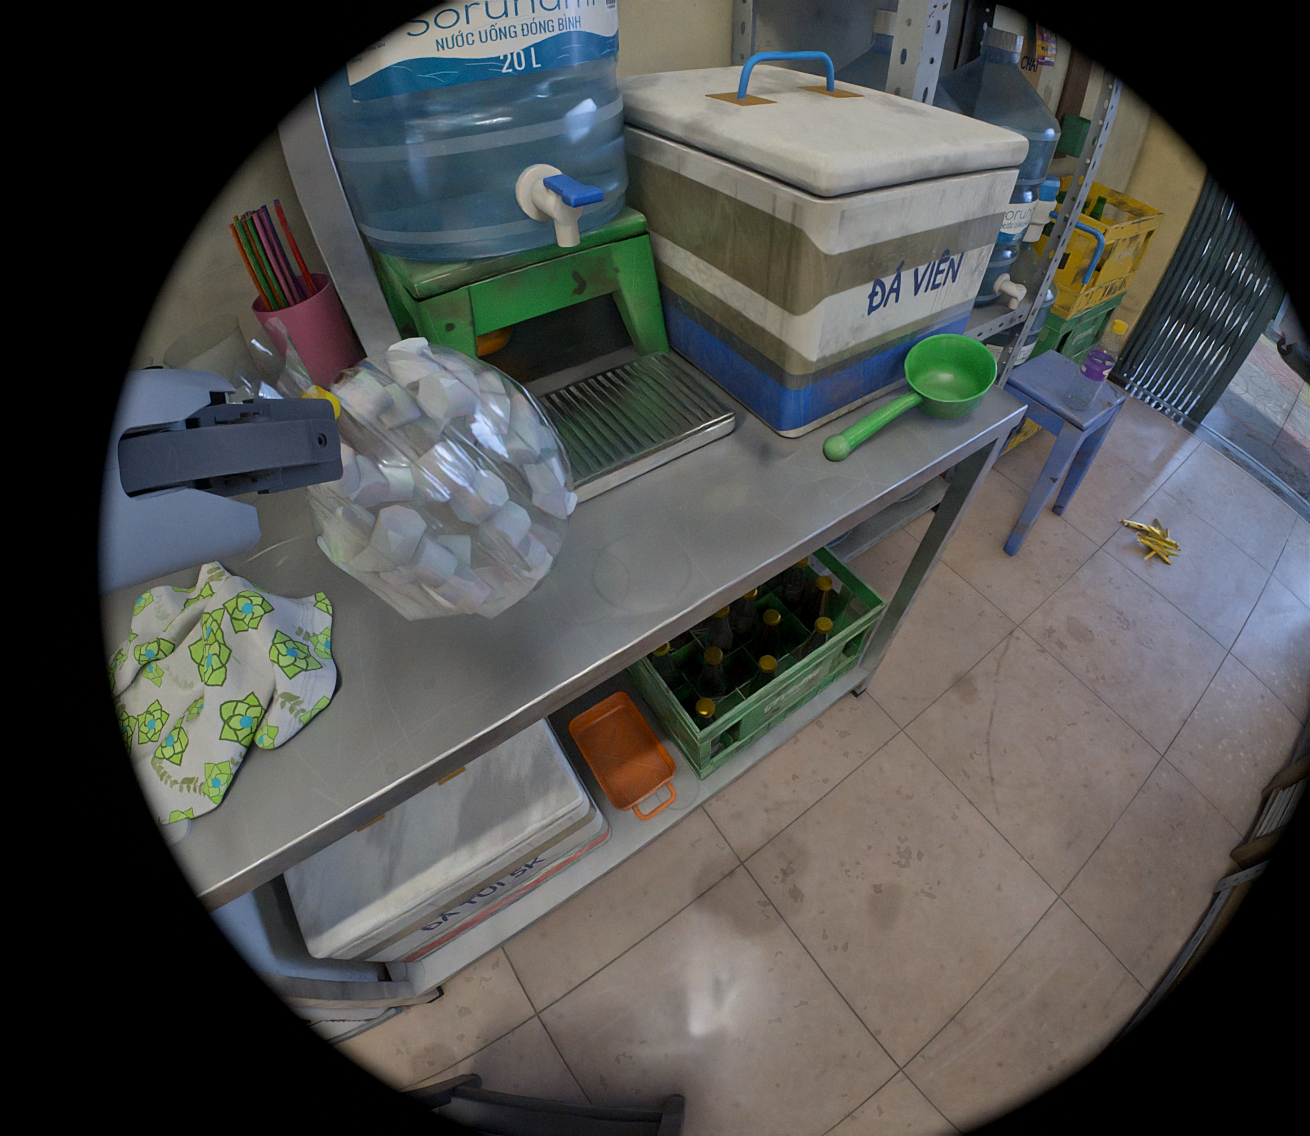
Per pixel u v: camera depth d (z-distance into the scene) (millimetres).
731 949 920
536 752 726
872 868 1008
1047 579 1445
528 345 646
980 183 446
